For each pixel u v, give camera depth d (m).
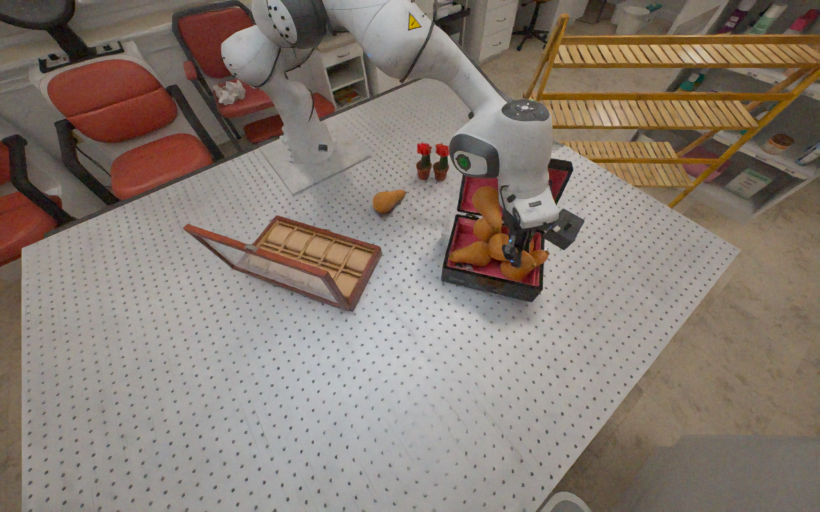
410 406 0.596
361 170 0.992
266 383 0.624
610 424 1.276
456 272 0.691
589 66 0.965
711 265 0.766
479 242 0.729
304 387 0.619
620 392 0.603
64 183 1.775
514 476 0.530
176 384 0.626
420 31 0.449
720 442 0.989
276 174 0.988
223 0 1.882
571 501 0.730
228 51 0.675
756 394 1.331
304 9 0.460
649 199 0.897
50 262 0.809
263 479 0.534
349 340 0.672
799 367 1.392
